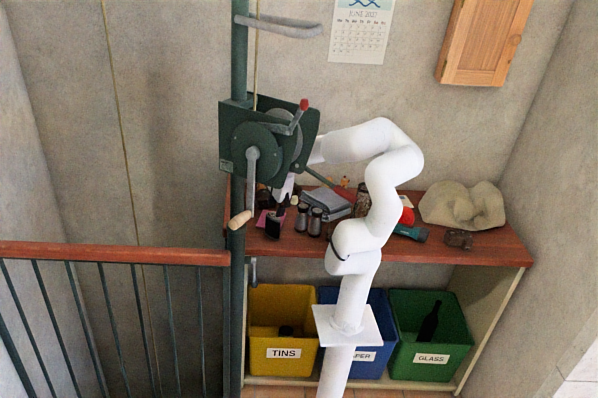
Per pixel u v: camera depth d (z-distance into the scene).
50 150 2.077
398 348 2.278
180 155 2.089
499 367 2.107
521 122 1.983
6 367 1.820
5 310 1.798
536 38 1.773
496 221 1.943
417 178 2.156
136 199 2.236
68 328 2.450
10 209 1.810
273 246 1.826
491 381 2.171
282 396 2.401
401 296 2.508
